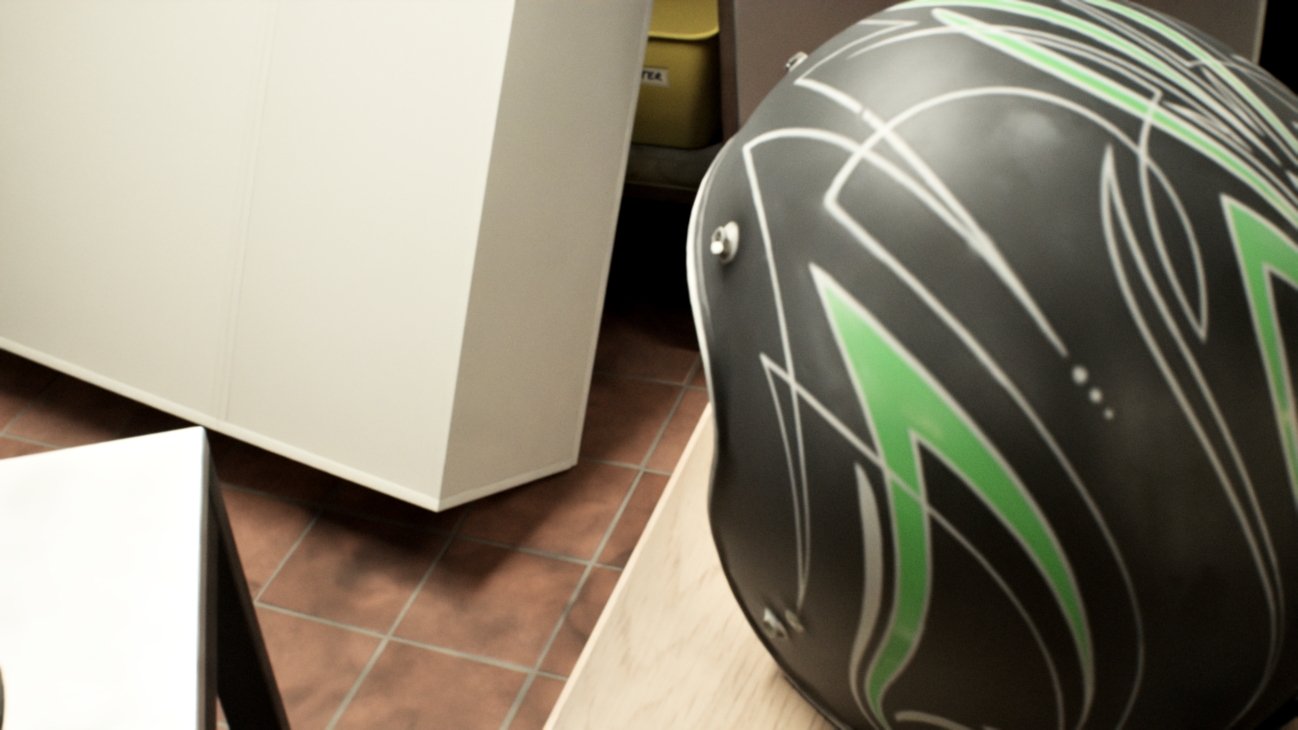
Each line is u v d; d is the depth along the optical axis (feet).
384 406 6.330
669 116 8.191
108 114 6.940
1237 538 1.399
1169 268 1.384
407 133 6.125
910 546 1.518
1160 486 1.385
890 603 1.580
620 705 1.991
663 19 8.578
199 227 6.725
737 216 1.686
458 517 7.018
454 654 6.317
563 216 6.567
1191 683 1.502
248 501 7.198
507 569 6.715
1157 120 1.450
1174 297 1.377
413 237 6.166
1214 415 1.370
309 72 6.333
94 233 7.064
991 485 1.440
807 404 1.564
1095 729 1.579
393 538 6.912
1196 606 1.431
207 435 7.638
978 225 1.440
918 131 1.509
